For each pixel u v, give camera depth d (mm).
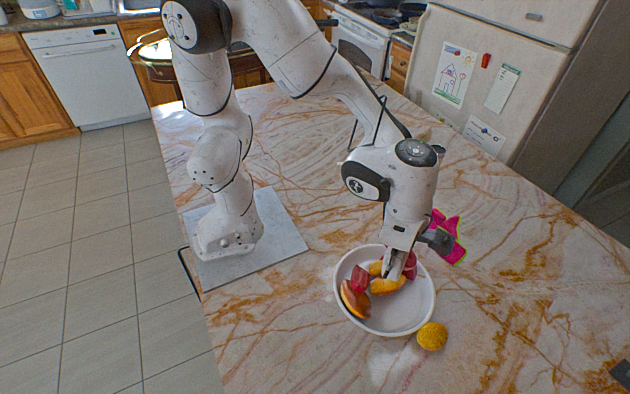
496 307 858
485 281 914
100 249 1924
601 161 1787
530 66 1250
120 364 1464
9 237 1980
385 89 1788
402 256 625
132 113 2819
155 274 1805
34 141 2691
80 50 2377
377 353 768
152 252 1913
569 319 836
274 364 747
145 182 2365
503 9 1281
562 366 753
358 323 769
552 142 1534
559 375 739
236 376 728
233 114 731
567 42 1115
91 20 2278
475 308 855
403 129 638
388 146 563
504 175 1258
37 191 2279
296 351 769
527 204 1143
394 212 603
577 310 855
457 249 986
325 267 941
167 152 1337
